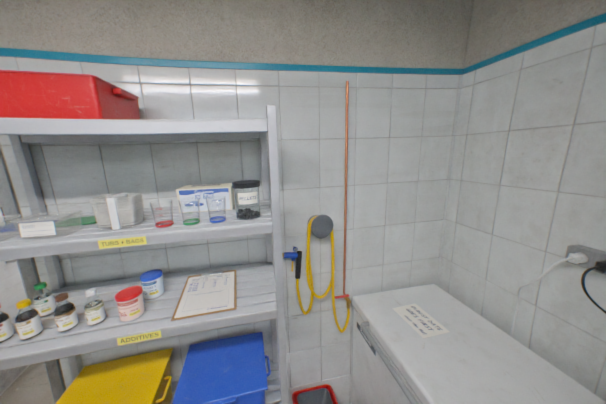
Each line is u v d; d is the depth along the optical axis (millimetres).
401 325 1141
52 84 673
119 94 779
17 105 673
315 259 1331
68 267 1093
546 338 1022
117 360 1141
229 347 1179
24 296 2019
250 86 1091
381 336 1087
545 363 950
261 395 991
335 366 1509
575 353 940
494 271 1194
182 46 1016
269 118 731
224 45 1045
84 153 1017
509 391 845
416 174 1351
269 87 1108
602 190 836
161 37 996
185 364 1097
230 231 778
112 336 772
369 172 1291
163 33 995
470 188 1281
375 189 1319
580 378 932
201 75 1043
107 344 772
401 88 1238
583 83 865
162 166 1084
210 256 1211
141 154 1058
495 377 892
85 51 959
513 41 1065
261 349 1159
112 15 953
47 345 756
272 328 1321
